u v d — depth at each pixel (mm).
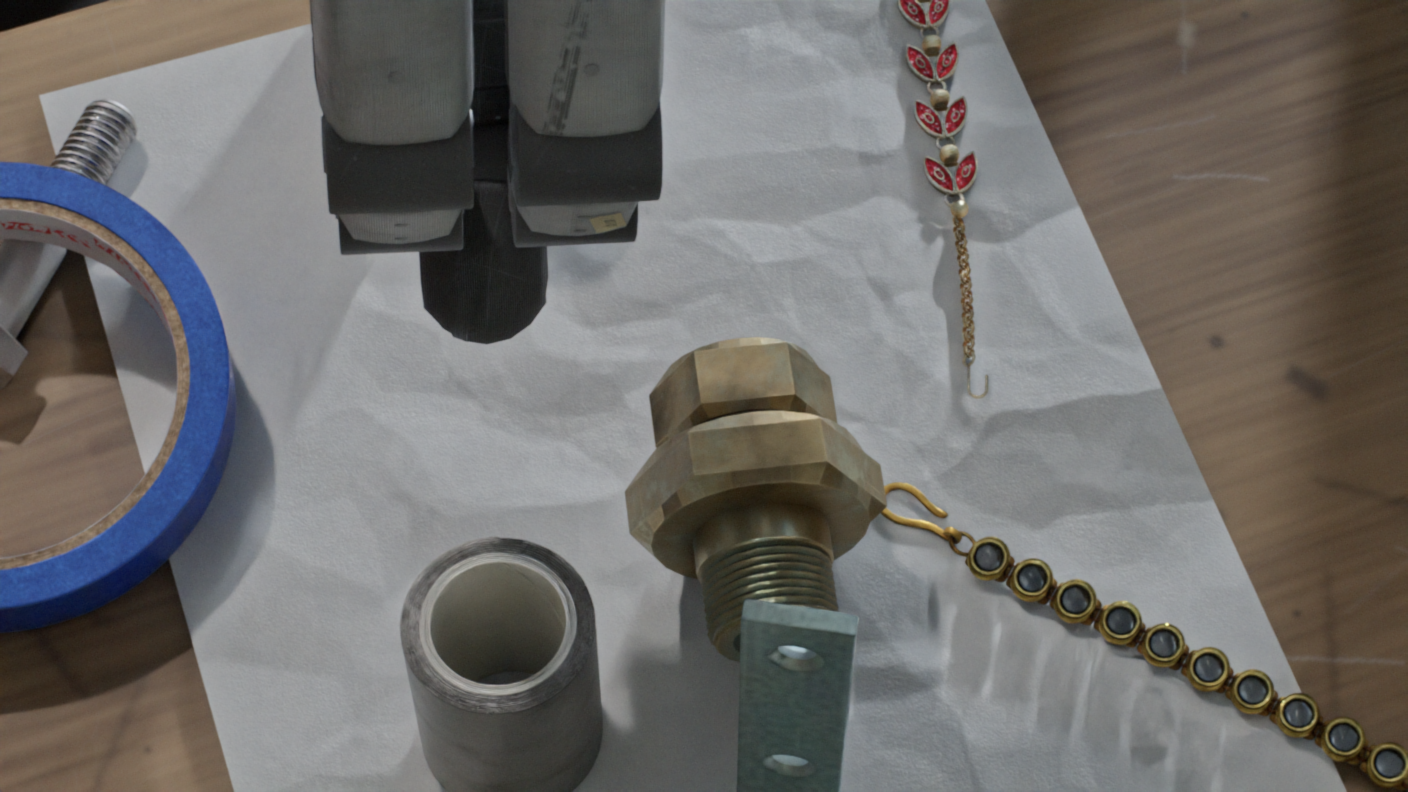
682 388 641
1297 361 685
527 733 599
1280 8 729
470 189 510
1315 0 731
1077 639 652
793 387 635
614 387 679
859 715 644
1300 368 685
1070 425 676
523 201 515
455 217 542
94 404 679
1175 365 685
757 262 694
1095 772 638
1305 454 675
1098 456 672
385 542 662
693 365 638
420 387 679
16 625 648
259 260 694
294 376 680
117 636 653
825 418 631
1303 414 679
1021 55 723
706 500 622
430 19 488
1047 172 706
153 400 677
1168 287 694
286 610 654
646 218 700
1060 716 644
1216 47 724
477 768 613
